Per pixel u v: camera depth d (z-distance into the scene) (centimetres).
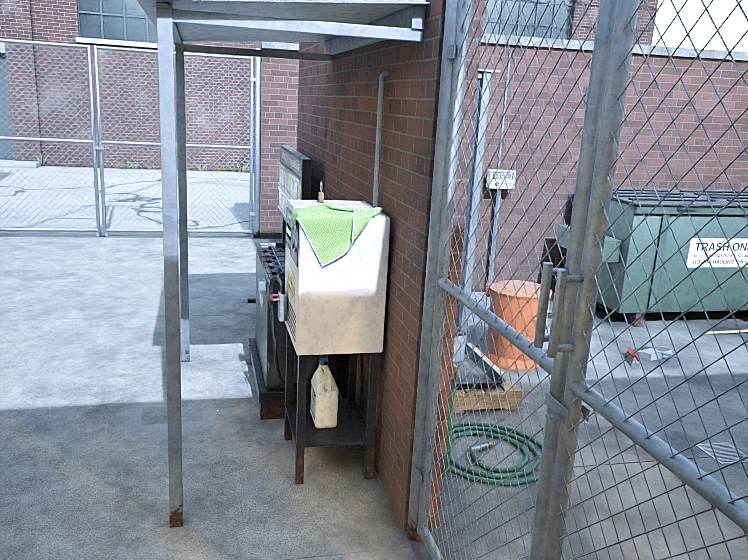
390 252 297.2
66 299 563.1
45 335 480.4
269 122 809.8
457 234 253.8
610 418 141.8
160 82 233.6
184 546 265.8
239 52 406.0
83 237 795.8
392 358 295.9
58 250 727.3
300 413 303.0
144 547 264.2
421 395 260.8
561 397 164.3
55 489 299.1
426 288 251.5
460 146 245.4
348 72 377.3
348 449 345.1
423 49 250.6
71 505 288.3
